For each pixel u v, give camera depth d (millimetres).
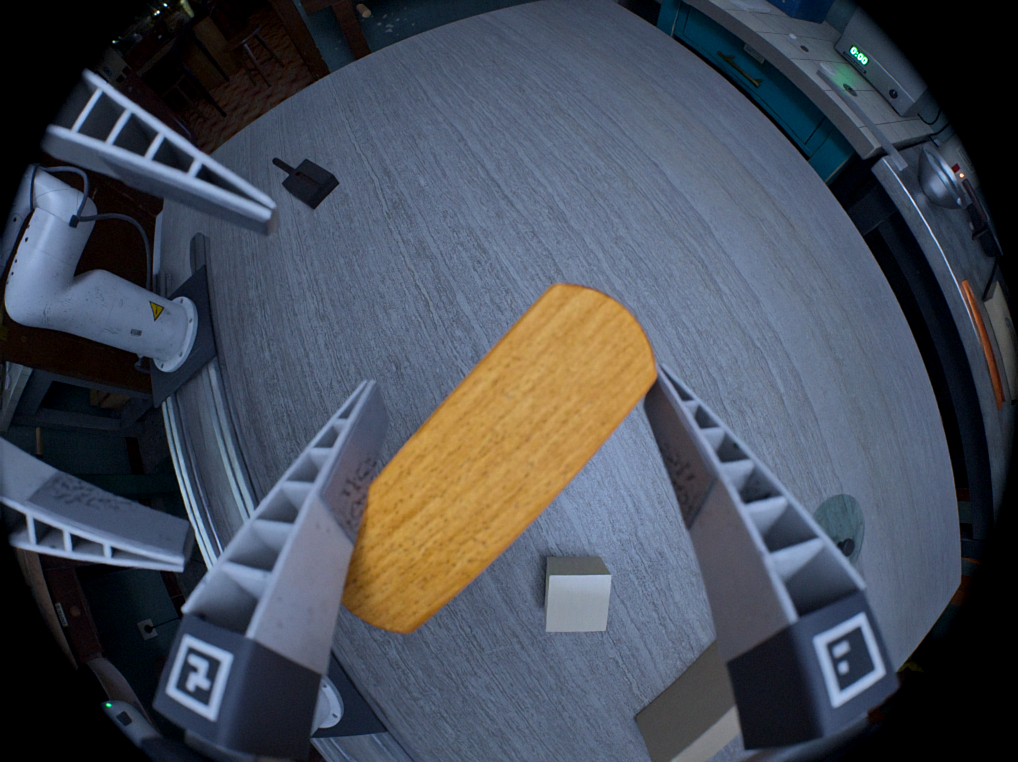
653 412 107
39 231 150
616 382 99
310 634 58
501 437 99
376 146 505
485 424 99
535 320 101
